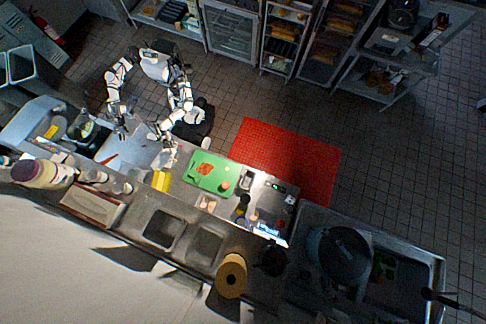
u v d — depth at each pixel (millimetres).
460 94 3010
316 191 2526
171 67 1493
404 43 1969
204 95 2985
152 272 803
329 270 1153
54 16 2998
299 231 1537
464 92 3022
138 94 2985
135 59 1531
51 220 870
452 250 2312
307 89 3027
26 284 470
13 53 2157
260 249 1019
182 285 806
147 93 2991
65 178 1032
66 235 795
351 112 2901
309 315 1111
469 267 2255
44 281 504
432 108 2928
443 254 2298
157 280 758
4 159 1054
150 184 1630
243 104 2936
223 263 825
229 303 830
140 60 1566
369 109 2918
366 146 2728
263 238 1036
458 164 2651
